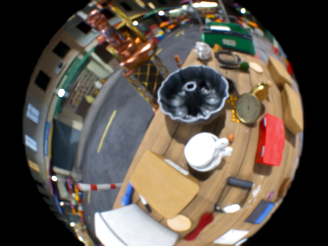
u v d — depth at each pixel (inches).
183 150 11.98
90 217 56.16
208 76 11.69
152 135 15.43
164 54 89.96
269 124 4.89
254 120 7.22
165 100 13.90
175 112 14.15
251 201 3.85
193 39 79.45
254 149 6.87
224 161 8.75
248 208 3.47
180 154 11.97
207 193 8.11
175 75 13.62
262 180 4.30
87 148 108.32
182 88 15.40
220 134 10.22
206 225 5.10
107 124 89.37
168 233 6.06
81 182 95.77
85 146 118.79
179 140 12.81
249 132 7.99
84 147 116.25
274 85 5.43
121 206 12.62
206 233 4.41
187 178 7.40
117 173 56.55
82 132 145.04
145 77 35.59
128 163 54.68
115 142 69.71
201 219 6.01
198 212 7.27
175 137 13.28
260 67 7.56
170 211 6.40
